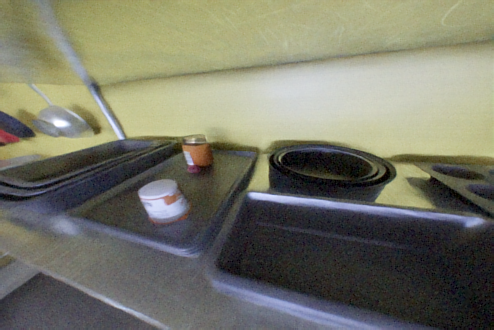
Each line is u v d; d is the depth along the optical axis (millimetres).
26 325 917
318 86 380
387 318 84
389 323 83
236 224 163
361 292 139
